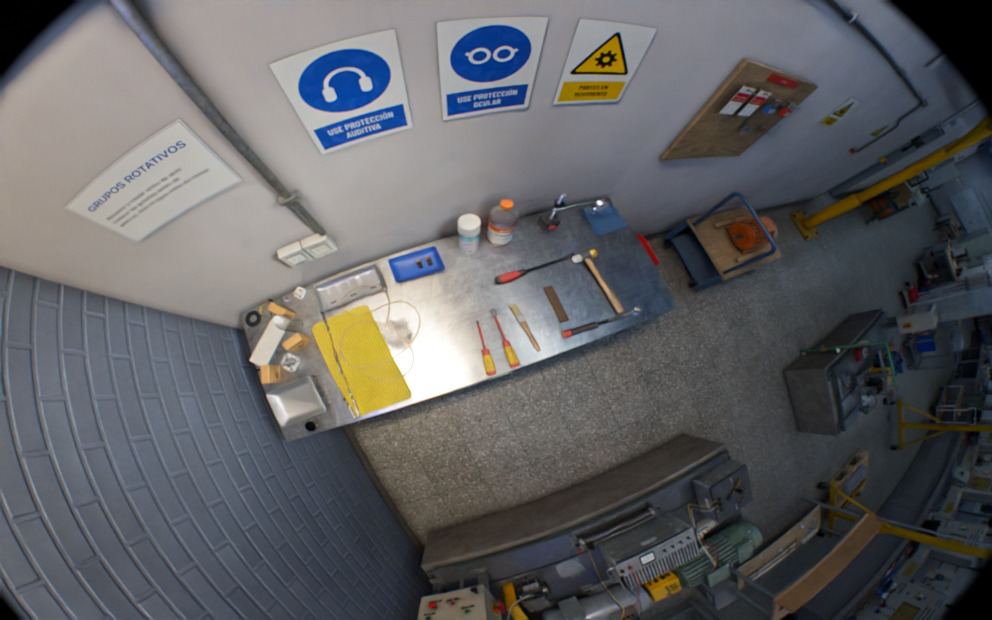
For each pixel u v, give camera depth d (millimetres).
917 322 1206
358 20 223
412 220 901
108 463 354
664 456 1708
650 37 328
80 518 212
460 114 506
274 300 1037
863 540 886
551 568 1280
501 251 1098
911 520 1158
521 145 677
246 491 752
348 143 488
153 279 571
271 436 1052
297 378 999
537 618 1212
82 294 413
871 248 2399
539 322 1064
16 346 205
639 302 1092
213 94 244
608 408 1921
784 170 1229
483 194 882
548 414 1901
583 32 320
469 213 979
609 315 1079
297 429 972
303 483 1073
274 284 940
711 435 1916
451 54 340
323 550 895
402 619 937
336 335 1025
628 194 1181
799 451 1917
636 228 1749
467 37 307
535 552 1295
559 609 1133
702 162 987
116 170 249
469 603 942
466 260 1087
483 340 1033
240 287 851
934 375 2208
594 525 1329
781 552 1511
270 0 134
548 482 1833
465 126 552
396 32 266
